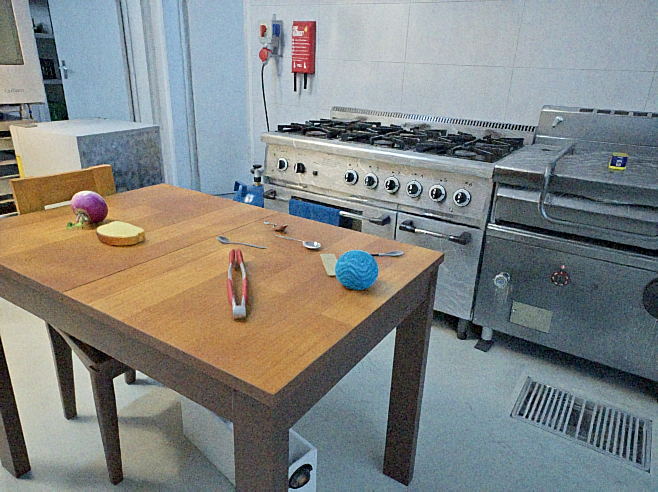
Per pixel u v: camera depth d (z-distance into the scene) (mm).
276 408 753
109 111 4146
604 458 1672
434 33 2652
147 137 2492
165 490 1479
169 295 999
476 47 2557
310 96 3195
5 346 2142
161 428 1713
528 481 1563
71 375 1691
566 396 1989
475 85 2613
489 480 1559
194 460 1586
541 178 1820
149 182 2560
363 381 1993
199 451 1622
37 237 1268
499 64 2520
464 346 2266
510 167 1873
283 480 826
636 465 1649
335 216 2343
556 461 1647
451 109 2718
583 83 2346
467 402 1902
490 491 1520
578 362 2187
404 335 1359
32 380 1935
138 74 3907
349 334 895
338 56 3003
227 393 808
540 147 2329
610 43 2248
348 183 2320
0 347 1371
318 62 3090
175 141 4043
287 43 3175
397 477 1531
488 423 1799
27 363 2035
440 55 2668
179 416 1770
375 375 2034
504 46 2484
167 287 1032
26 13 2365
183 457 1597
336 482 1525
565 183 1781
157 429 1708
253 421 781
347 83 3022
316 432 1718
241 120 4330
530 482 1560
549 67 2404
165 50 3789
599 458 1671
